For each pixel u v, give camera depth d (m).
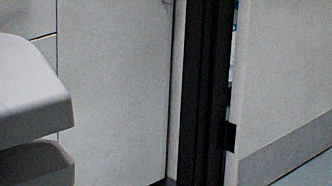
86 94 2.336
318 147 3.107
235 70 2.603
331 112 3.101
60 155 0.425
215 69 2.536
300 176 2.988
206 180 2.687
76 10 2.210
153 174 2.670
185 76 2.545
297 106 2.895
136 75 2.464
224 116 2.669
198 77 2.517
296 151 2.986
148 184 2.667
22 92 0.398
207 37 2.479
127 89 2.454
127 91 2.456
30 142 0.451
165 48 2.521
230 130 2.682
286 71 2.768
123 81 2.430
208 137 2.628
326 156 3.132
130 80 2.451
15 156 0.422
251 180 2.808
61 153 0.427
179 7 2.500
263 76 2.669
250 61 2.585
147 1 2.399
